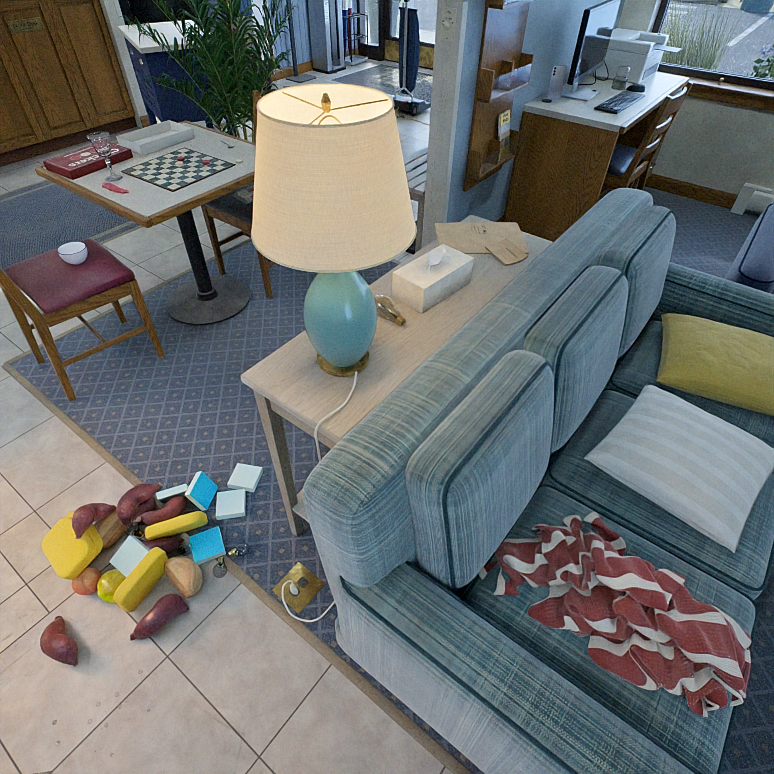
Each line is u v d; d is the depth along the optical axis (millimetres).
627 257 1500
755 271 1946
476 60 2297
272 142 824
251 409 2213
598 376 1433
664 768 837
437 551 1058
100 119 4428
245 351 2485
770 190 3429
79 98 4233
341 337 1119
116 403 2229
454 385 1108
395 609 1022
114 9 4110
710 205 3685
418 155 3094
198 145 2391
